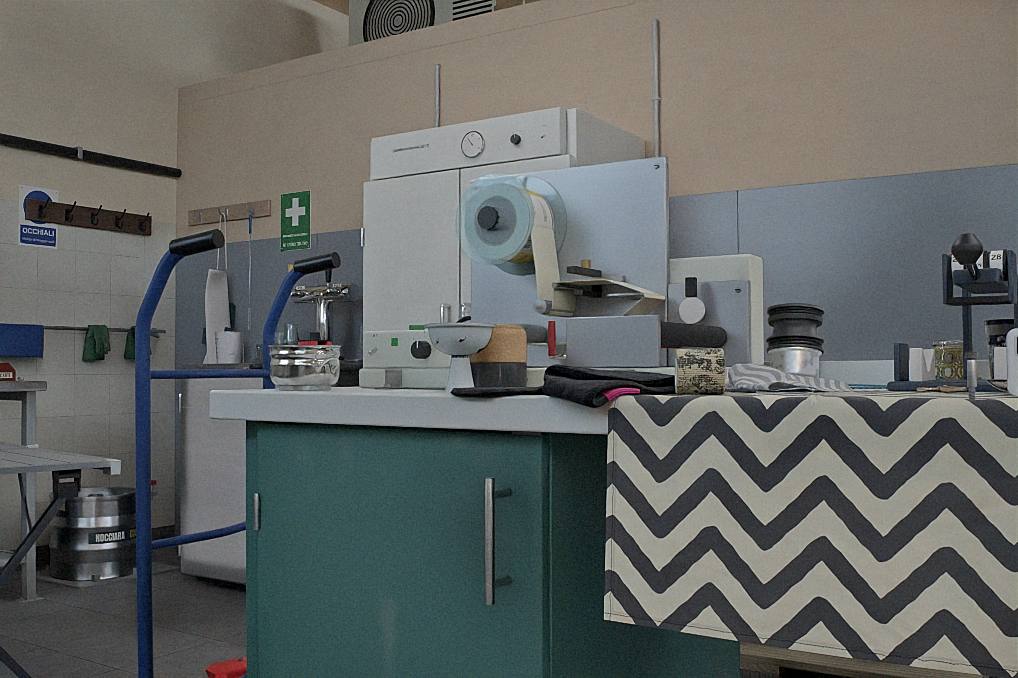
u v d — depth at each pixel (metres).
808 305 1.541
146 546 1.609
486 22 4.161
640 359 1.221
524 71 4.052
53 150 4.563
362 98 4.527
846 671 2.522
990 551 0.825
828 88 3.377
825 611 0.899
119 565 4.267
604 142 3.457
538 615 1.102
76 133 4.721
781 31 3.471
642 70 3.763
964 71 3.138
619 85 3.815
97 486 4.568
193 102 5.169
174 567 4.495
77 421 4.704
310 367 1.326
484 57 4.162
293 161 4.757
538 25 4.020
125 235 4.953
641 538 1.001
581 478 1.178
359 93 4.538
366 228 3.715
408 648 1.200
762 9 3.510
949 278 1.198
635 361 1.225
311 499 1.292
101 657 3.107
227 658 3.115
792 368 1.529
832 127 3.368
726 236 3.568
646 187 1.544
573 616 1.156
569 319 1.277
